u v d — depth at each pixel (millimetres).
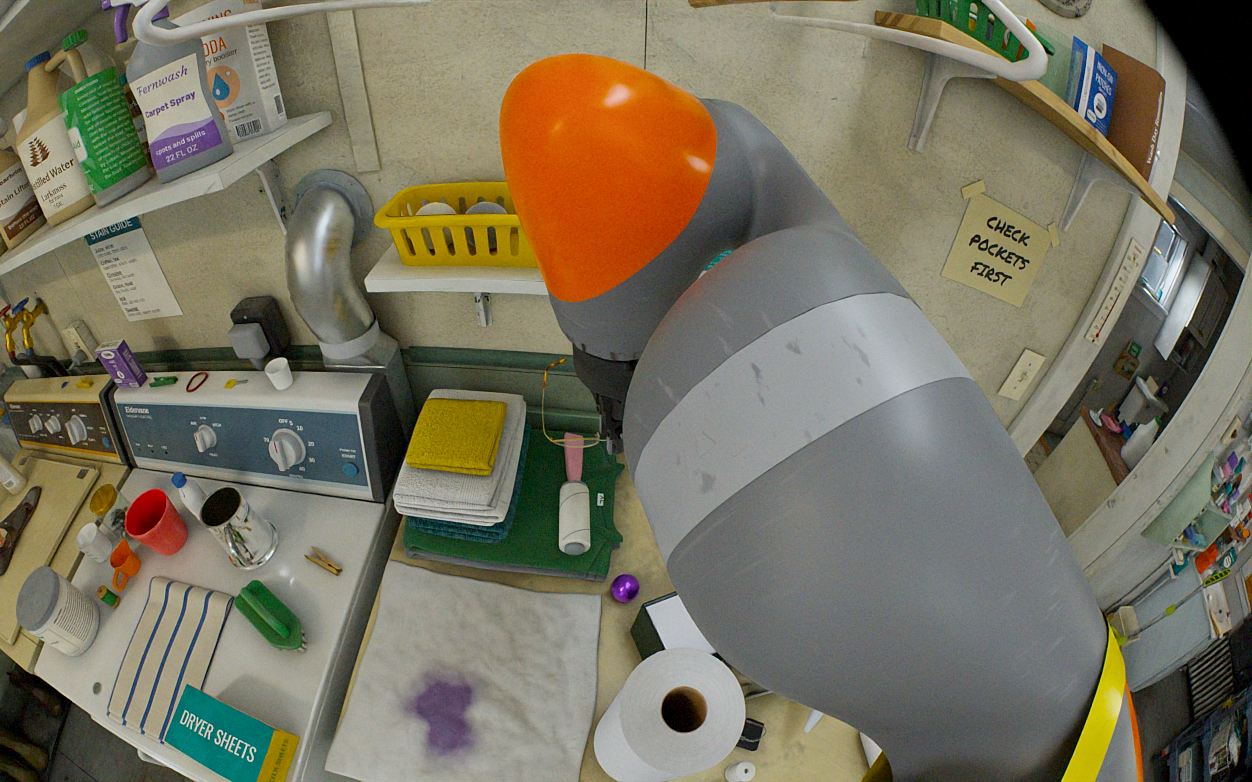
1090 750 50
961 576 84
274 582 744
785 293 117
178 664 648
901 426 92
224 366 934
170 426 834
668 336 144
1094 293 350
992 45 160
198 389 792
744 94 404
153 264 720
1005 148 298
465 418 718
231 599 724
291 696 629
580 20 376
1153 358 1109
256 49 364
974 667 83
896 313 106
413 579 750
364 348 728
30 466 947
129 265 723
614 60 182
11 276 742
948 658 87
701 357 130
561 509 733
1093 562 851
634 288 259
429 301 741
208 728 526
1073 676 66
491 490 674
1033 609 75
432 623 709
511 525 723
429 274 535
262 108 418
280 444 763
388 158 552
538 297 704
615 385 375
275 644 645
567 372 813
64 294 793
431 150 538
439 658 675
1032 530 79
